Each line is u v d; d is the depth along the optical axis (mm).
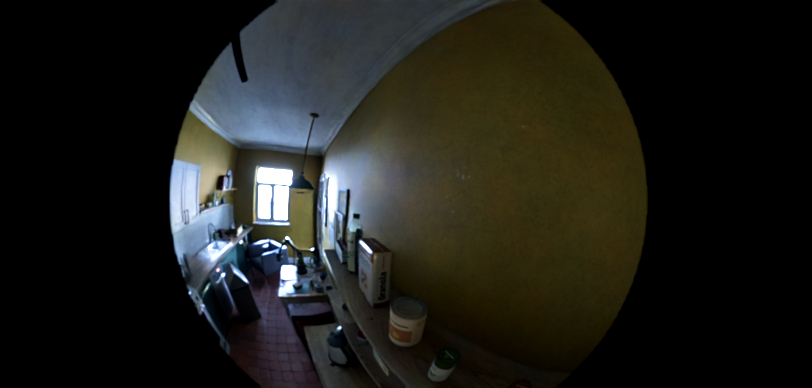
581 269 129
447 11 303
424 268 449
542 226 211
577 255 143
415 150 519
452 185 391
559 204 187
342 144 1509
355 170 1026
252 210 2374
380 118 780
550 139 195
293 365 605
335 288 1618
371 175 795
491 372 149
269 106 1058
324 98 1184
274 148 2598
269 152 2548
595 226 120
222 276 730
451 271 370
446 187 407
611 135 73
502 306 244
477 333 270
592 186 129
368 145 873
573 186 163
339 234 1268
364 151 917
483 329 262
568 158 169
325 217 1972
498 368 155
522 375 101
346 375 415
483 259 305
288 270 1610
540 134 212
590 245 123
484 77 299
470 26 291
